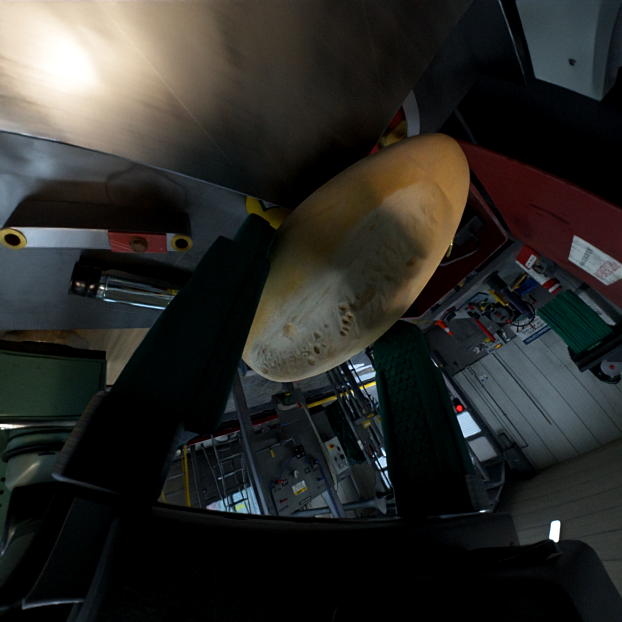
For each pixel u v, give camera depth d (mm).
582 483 2681
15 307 245
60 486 325
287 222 88
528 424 4013
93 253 254
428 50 76
